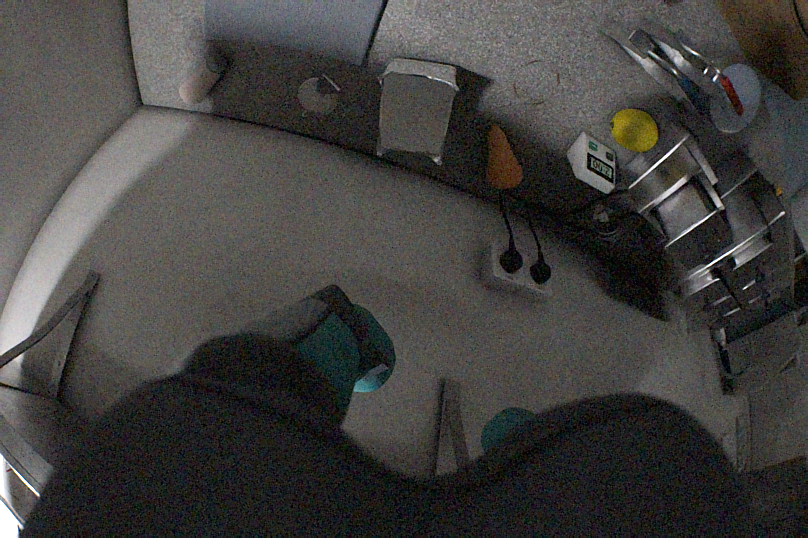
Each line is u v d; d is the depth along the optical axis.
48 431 0.091
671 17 0.171
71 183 0.280
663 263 0.476
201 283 0.330
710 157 0.333
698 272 0.382
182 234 0.346
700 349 0.818
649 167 0.371
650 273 0.710
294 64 0.373
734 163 0.291
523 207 0.598
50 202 0.235
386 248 0.458
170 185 0.368
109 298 0.262
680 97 0.198
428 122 0.381
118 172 0.334
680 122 0.296
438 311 0.439
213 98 0.421
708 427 0.629
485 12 0.276
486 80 0.372
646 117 0.301
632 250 0.642
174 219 0.349
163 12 0.236
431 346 0.409
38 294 0.195
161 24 0.255
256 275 0.365
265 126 0.493
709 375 0.783
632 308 0.665
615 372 0.526
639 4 0.183
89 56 0.186
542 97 0.374
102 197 0.305
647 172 0.376
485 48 0.326
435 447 0.342
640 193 0.389
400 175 0.548
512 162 0.452
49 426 0.098
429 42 0.332
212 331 0.311
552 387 0.448
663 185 0.339
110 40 0.212
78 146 0.267
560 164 0.480
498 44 0.316
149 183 0.353
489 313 0.471
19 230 0.167
